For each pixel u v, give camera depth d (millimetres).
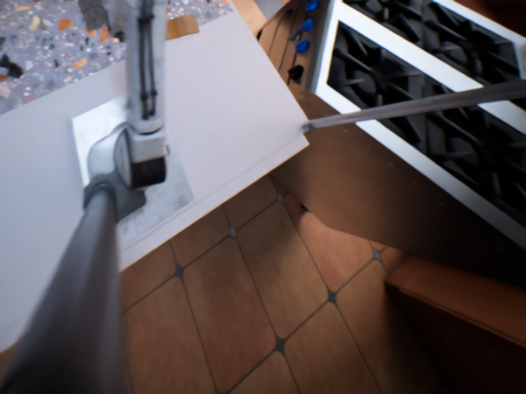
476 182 614
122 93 672
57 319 65
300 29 1047
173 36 757
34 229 522
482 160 785
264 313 1092
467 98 356
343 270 1170
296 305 1107
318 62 768
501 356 805
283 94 682
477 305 892
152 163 288
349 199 913
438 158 636
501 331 802
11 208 539
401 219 779
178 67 714
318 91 717
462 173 623
